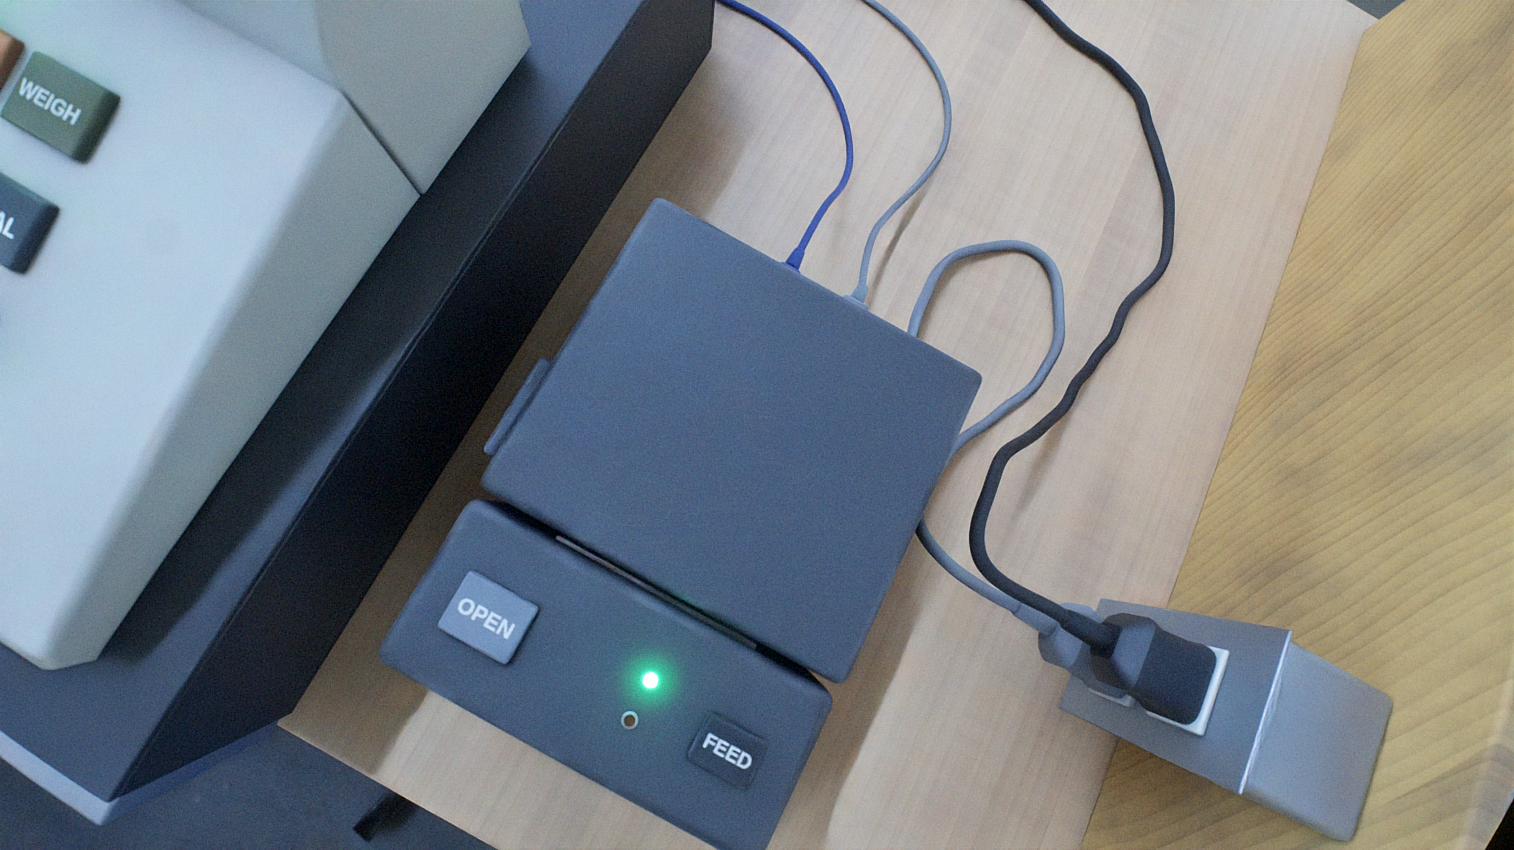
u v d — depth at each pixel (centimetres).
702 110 38.5
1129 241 39.6
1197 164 41.1
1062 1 42.5
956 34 41.2
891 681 33.4
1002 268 38.4
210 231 18.5
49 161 18.6
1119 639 24.8
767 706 22.1
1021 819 32.7
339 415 22.9
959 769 32.9
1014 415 36.7
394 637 21.4
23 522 18.3
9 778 105.0
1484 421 24.7
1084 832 32.9
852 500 23.6
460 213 24.7
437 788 30.5
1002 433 36.5
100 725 20.4
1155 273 38.7
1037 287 38.4
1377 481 27.7
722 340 24.3
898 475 24.0
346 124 19.0
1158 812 29.5
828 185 38.3
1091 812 33.1
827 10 40.6
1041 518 35.8
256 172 18.6
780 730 22.0
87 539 18.3
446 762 30.7
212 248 18.5
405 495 30.0
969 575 29.1
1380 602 25.1
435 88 21.8
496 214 24.9
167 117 18.6
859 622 22.8
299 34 17.0
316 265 20.8
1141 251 39.5
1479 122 31.4
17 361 18.4
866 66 40.1
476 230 24.6
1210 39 43.1
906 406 24.5
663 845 31.0
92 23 18.6
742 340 24.4
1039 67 41.3
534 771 31.0
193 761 23.9
